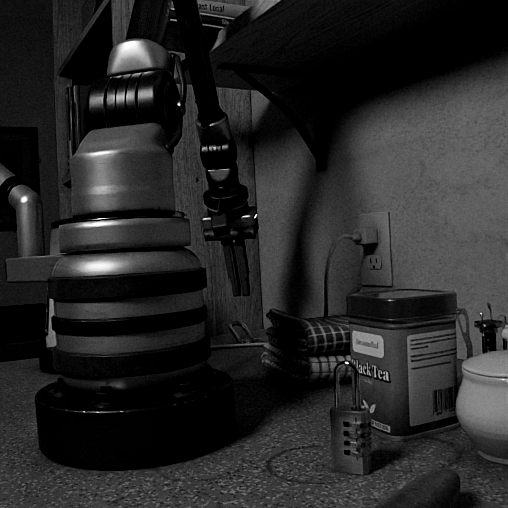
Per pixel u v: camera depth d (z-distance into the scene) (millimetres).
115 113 517
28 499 382
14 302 2503
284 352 742
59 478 420
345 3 699
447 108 763
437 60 771
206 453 464
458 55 739
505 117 684
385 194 883
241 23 770
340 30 793
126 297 449
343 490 377
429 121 794
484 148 716
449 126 763
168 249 482
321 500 364
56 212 2594
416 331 467
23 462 456
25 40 2519
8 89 2486
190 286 479
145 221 464
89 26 1285
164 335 464
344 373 662
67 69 1554
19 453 479
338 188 983
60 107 1607
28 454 476
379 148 887
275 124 1143
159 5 582
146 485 403
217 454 461
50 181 2580
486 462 404
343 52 889
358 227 944
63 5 1607
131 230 460
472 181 737
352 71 929
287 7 705
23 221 545
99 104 519
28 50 2526
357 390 404
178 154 1139
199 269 496
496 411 384
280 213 1148
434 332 474
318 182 1031
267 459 444
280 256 1158
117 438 431
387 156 873
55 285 468
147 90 511
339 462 409
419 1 697
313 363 653
